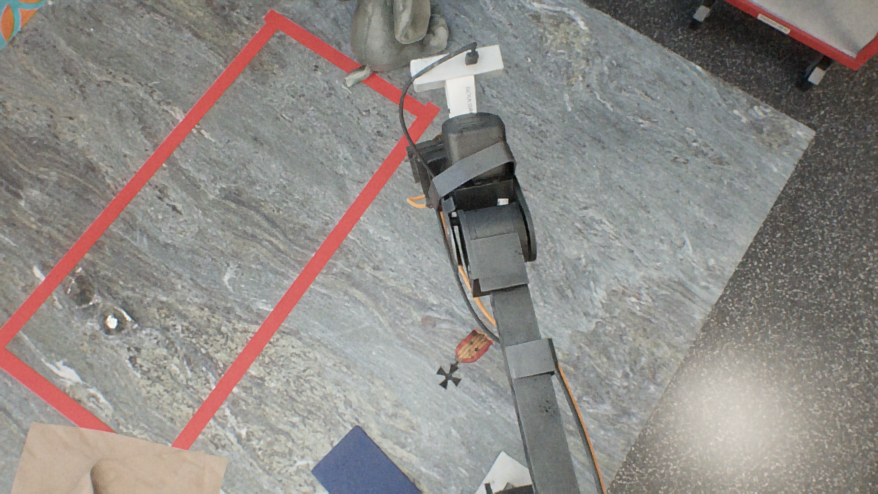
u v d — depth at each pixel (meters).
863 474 1.836
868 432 1.863
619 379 1.053
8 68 1.201
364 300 1.089
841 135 2.082
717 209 1.120
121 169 1.150
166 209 1.132
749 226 1.112
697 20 2.089
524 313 0.568
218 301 1.091
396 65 1.145
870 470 1.839
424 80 0.651
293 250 1.111
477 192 0.626
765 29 2.177
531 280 1.094
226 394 1.054
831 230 2.008
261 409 1.048
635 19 2.192
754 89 2.125
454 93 0.664
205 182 1.143
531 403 0.539
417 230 1.117
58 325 1.085
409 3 1.012
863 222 2.012
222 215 1.128
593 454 0.520
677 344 1.065
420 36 1.091
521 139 1.155
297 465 1.027
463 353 1.063
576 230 1.114
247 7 1.226
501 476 1.011
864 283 1.967
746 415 1.878
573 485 0.513
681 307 1.080
